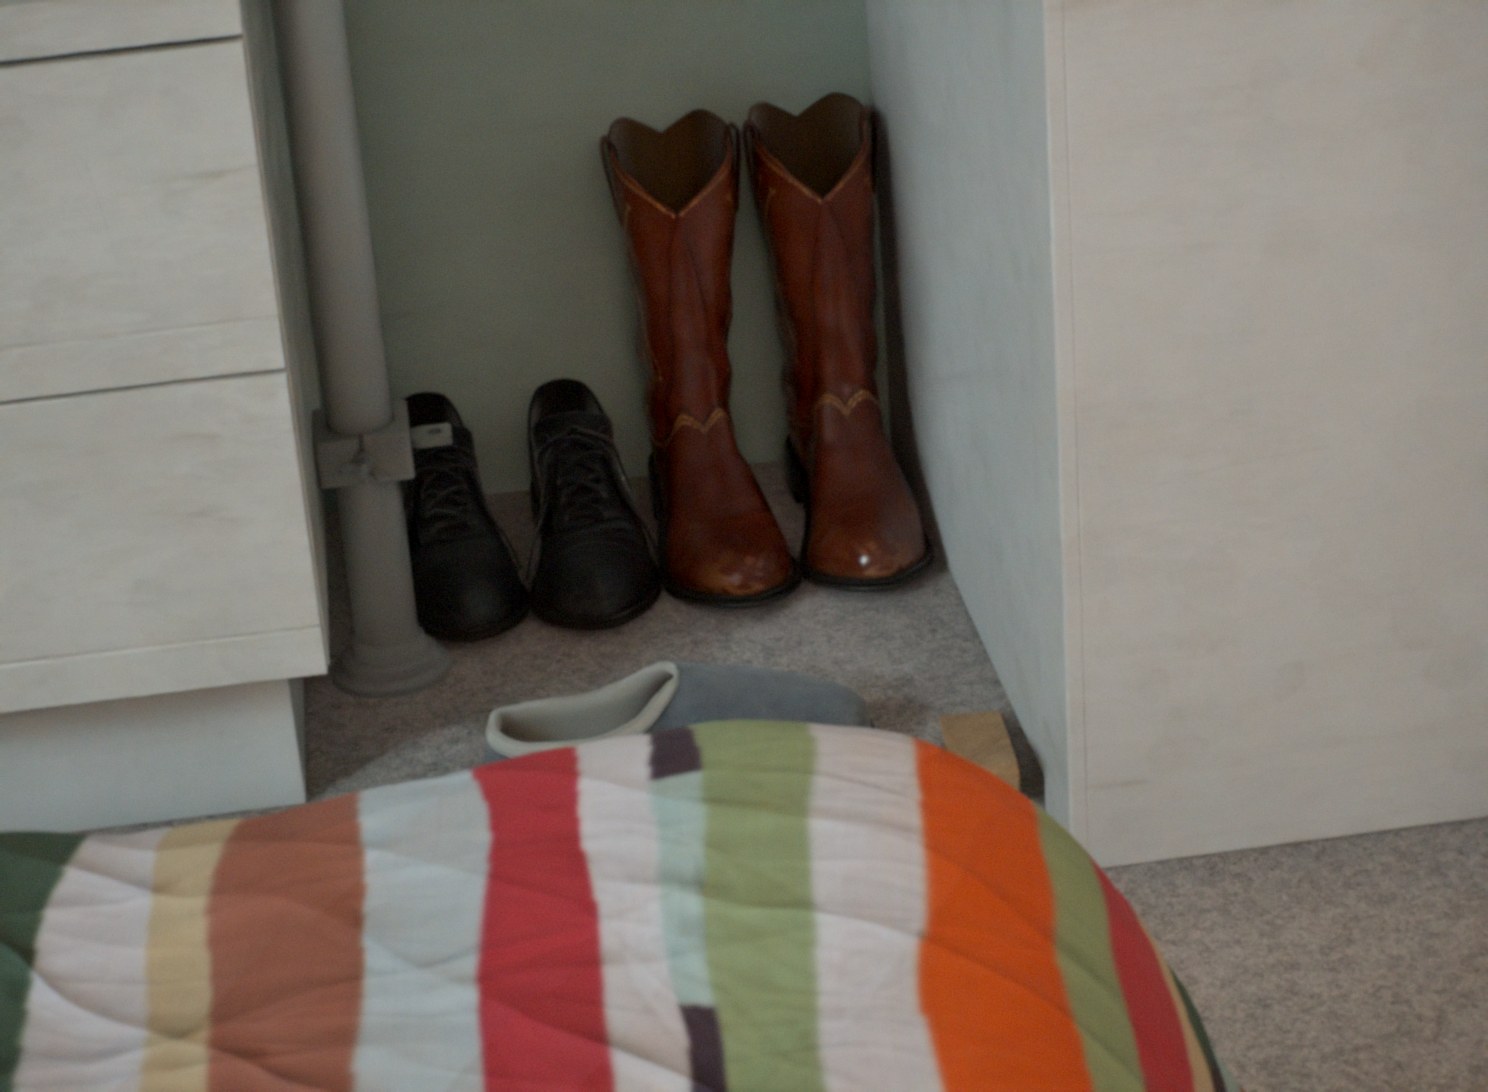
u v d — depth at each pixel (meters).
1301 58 1.791
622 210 2.411
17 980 0.935
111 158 1.878
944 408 2.328
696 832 0.963
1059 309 1.834
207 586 1.996
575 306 2.536
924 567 2.382
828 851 0.947
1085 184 1.805
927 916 0.922
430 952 0.922
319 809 1.015
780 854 0.947
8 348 1.919
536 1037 0.880
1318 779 1.984
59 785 2.110
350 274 2.165
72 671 2.007
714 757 1.003
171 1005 0.920
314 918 0.944
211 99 1.871
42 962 0.943
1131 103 1.789
